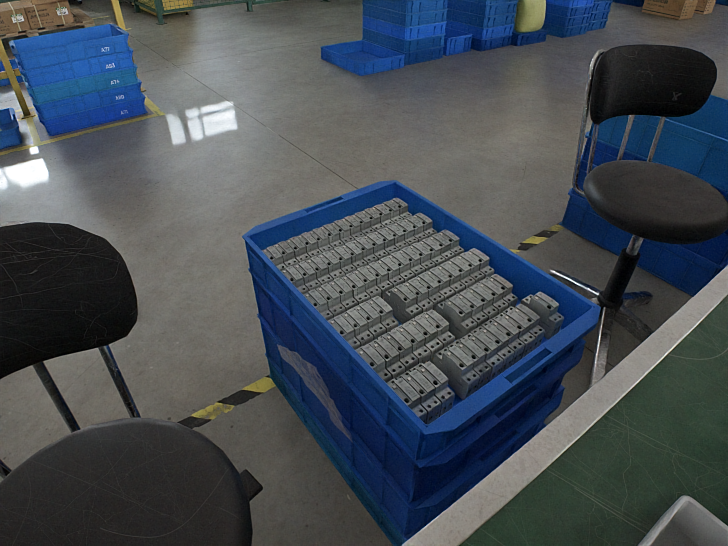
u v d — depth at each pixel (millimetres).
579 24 4523
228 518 515
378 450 817
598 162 1634
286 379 1152
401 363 770
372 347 770
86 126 2675
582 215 1770
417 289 882
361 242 998
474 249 981
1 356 496
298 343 966
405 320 883
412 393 698
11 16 4225
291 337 991
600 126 1577
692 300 421
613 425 323
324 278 938
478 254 966
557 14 4421
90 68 2537
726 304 419
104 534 497
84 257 477
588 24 4587
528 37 4159
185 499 528
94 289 493
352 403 834
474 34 3974
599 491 286
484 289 883
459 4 3970
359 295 899
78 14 4904
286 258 977
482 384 776
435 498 785
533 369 707
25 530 494
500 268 972
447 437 679
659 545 255
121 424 607
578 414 328
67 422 627
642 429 320
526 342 805
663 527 242
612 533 266
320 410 1020
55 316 502
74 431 638
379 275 918
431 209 1086
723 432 316
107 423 609
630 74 1089
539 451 307
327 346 828
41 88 2443
